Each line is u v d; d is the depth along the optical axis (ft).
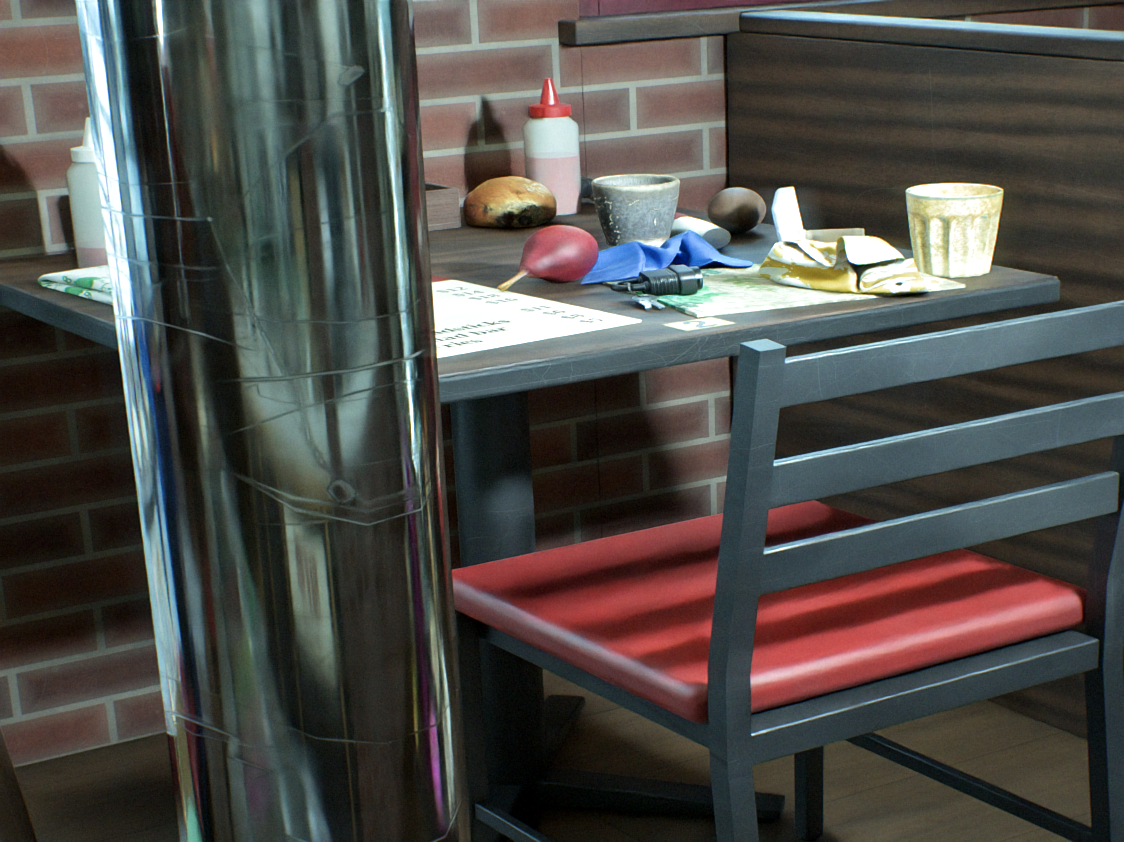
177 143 0.549
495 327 6.364
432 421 0.606
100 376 8.164
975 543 5.789
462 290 6.917
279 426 0.574
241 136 0.547
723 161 9.379
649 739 8.562
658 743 8.521
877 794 8.013
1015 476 8.406
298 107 0.547
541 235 6.937
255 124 0.545
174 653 0.616
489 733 7.787
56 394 8.094
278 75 0.543
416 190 0.583
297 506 0.583
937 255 6.927
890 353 5.319
